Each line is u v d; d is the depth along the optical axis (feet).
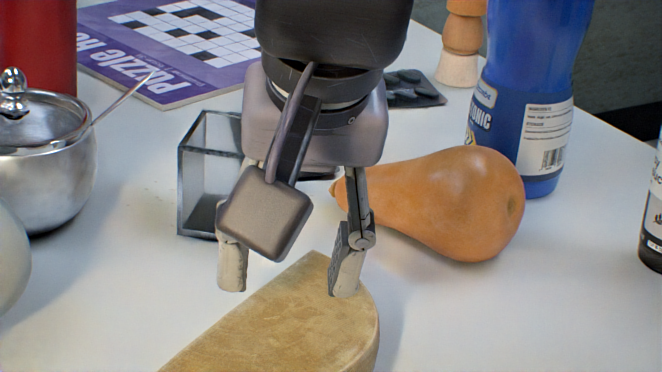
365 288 1.961
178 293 2.076
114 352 1.901
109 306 2.020
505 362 1.968
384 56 1.322
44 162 2.101
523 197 2.223
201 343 1.779
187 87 2.885
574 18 2.342
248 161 1.553
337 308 1.897
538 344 2.025
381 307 2.090
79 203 2.207
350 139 1.463
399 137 2.766
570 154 2.760
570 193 2.571
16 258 1.823
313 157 1.485
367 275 2.185
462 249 2.172
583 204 2.528
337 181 2.396
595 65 8.475
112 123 2.701
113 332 1.951
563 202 2.529
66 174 2.139
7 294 1.821
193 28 3.275
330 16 1.290
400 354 1.963
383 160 2.644
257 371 1.734
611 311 2.143
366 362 1.816
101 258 2.161
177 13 3.378
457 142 2.768
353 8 1.286
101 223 2.278
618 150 2.804
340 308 1.898
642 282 2.247
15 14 2.611
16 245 1.829
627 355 2.018
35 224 2.158
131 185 2.432
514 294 2.168
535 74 2.400
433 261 2.253
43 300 2.020
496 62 2.436
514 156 2.466
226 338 1.795
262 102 1.443
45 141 2.100
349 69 1.399
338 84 1.372
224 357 1.754
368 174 2.322
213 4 3.479
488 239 2.160
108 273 2.116
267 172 1.205
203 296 2.074
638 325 2.108
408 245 2.301
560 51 2.376
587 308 2.145
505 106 2.435
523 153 2.460
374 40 1.305
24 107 2.176
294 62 1.395
